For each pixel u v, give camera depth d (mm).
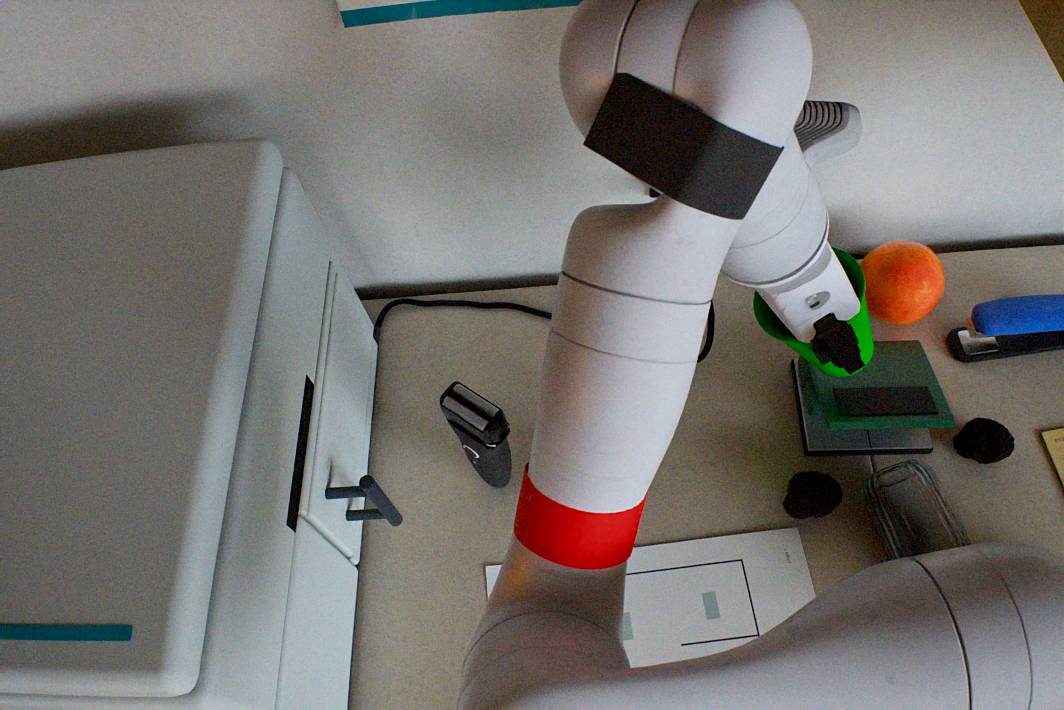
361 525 746
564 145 726
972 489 720
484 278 898
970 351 777
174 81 650
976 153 748
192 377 503
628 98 327
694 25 311
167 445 481
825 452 742
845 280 505
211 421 488
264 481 542
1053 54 522
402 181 760
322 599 633
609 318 342
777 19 307
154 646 422
